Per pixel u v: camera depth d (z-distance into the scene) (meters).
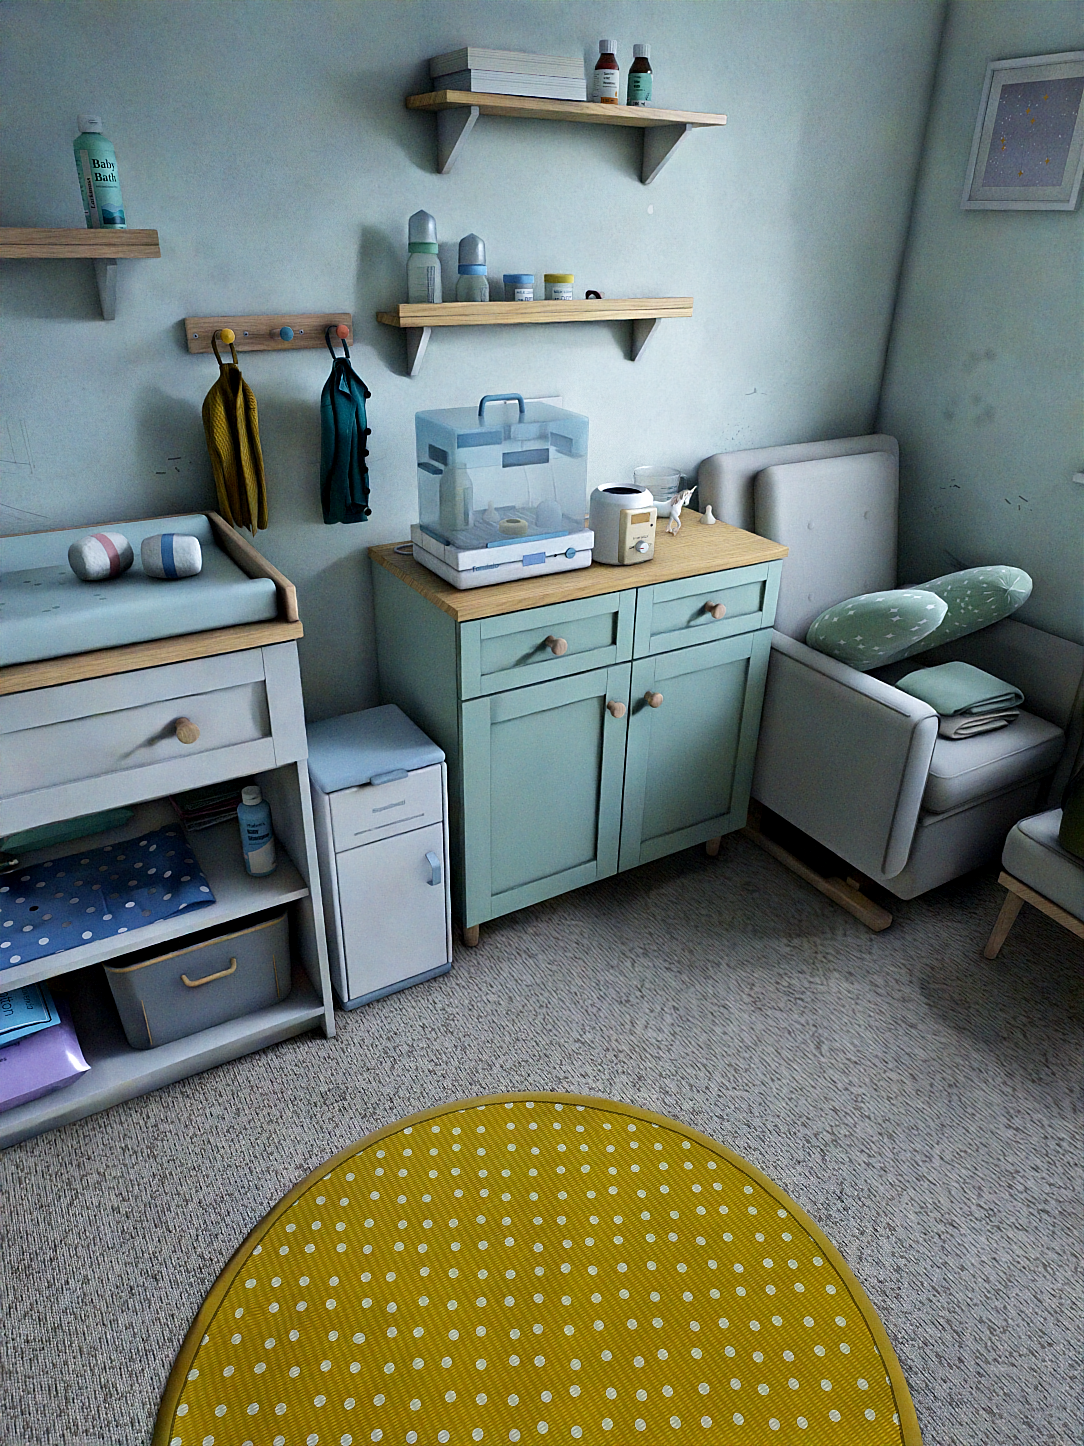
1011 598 2.209
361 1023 1.977
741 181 2.197
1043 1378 1.397
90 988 1.926
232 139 1.646
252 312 1.773
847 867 2.491
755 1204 1.628
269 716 1.562
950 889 2.418
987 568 2.284
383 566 2.006
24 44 1.456
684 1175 1.674
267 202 1.713
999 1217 1.622
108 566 1.559
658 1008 2.033
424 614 1.891
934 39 2.314
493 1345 1.416
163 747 1.494
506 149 1.893
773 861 2.507
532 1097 1.815
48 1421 1.319
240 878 1.795
